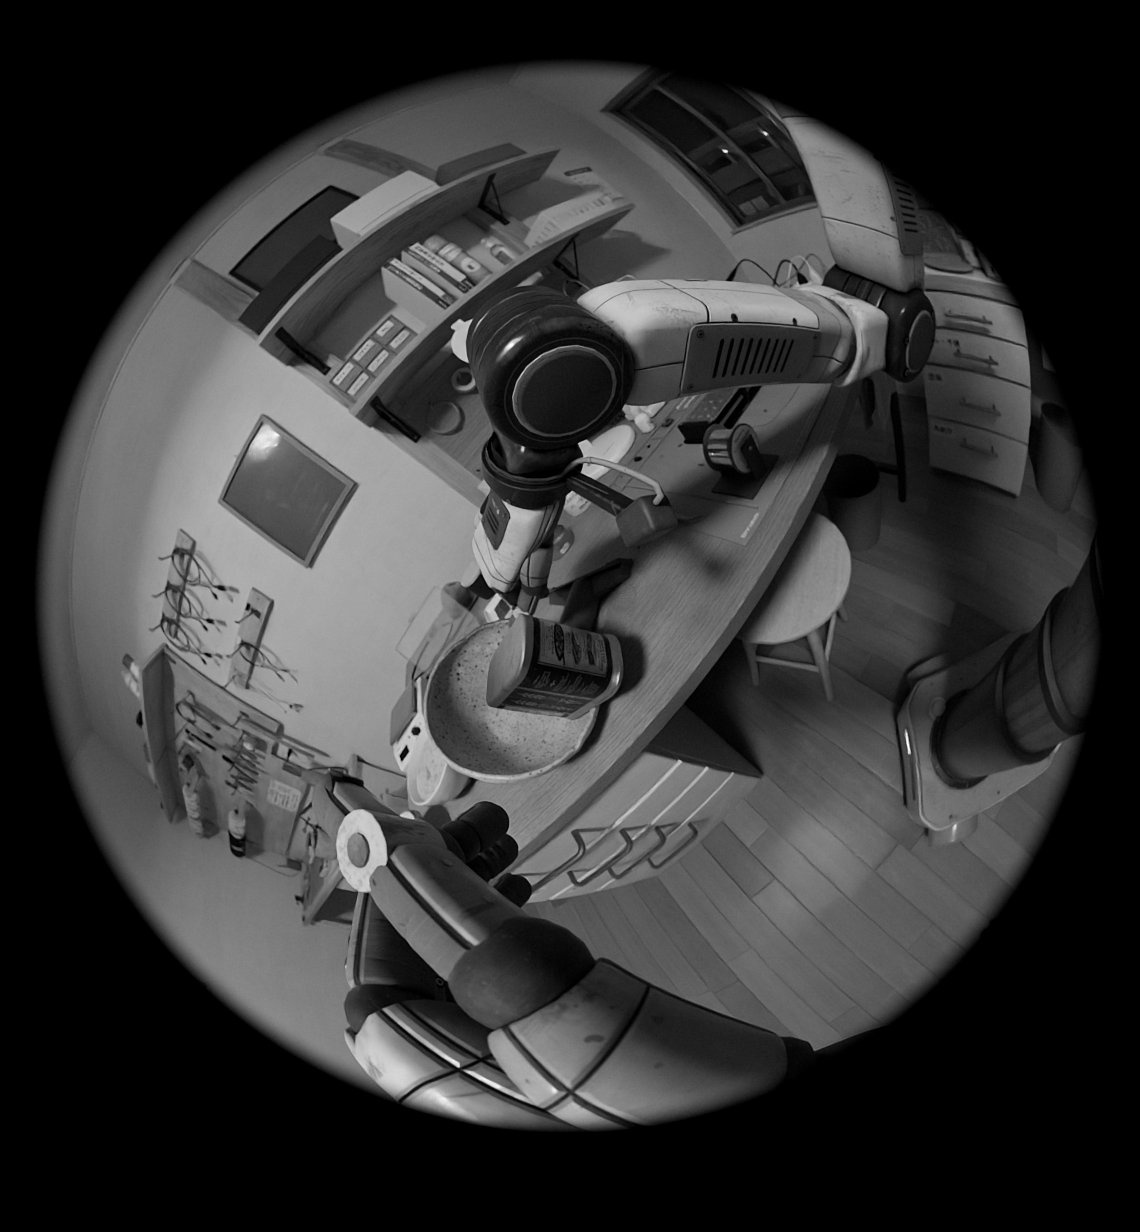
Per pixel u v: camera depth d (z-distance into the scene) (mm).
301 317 339
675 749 366
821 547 467
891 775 413
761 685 823
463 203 360
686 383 133
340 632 779
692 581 297
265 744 716
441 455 709
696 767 370
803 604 452
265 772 735
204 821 567
